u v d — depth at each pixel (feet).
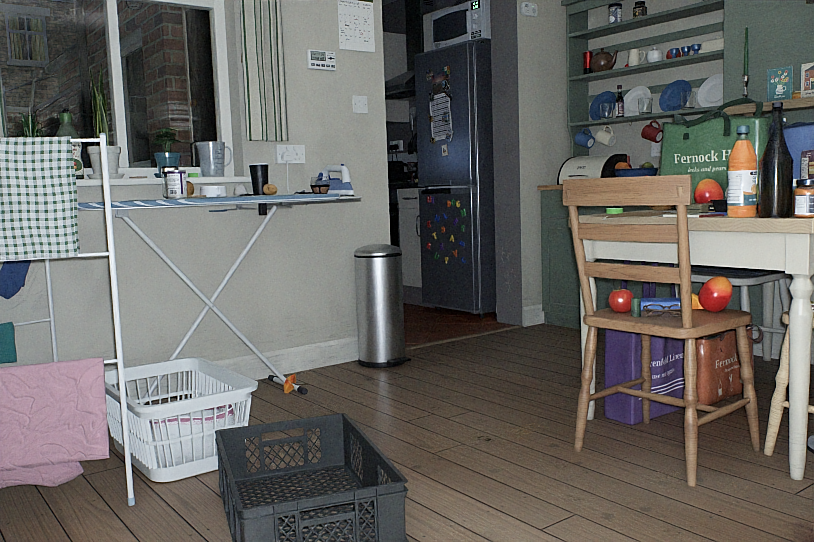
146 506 6.819
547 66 14.778
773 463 7.320
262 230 11.265
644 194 6.692
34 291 9.411
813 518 6.119
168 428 7.451
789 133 7.764
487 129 15.561
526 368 11.444
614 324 7.334
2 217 6.267
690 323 6.796
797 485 6.781
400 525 5.818
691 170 9.240
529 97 14.531
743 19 11.471
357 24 12.006
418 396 10.112
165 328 10.462
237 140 11.094
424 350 12.964
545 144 14.893
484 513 6.428
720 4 12.477
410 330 14.845
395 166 20.335
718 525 6.055
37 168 6.319
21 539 6.240
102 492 7.181
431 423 8.933
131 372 8.712
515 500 6.670
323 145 11.808
